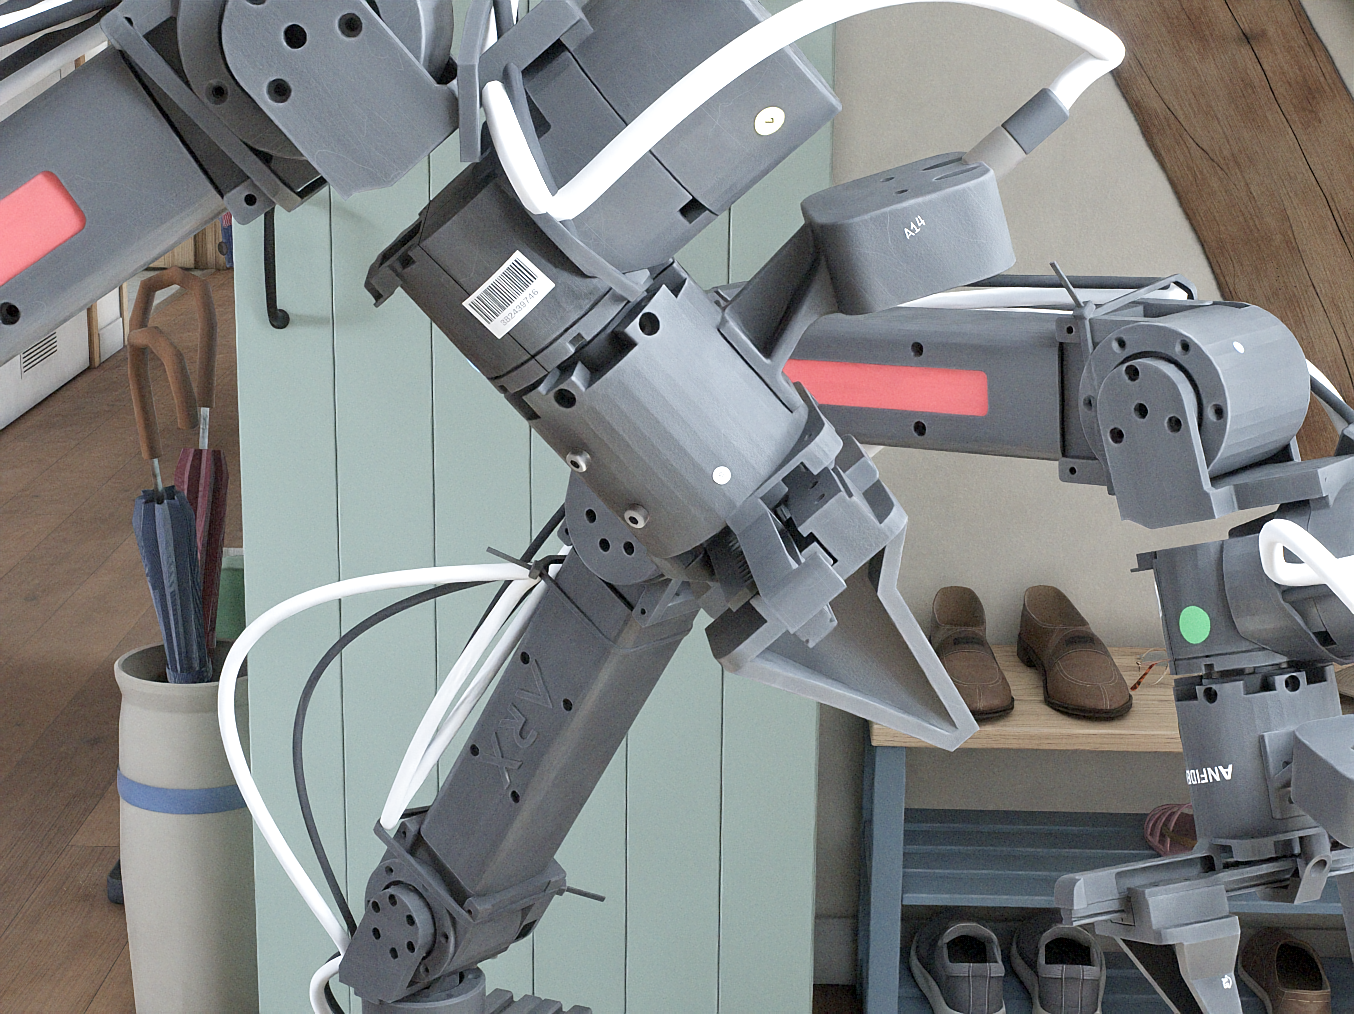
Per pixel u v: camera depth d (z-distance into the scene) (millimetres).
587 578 1078
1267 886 891
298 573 2580
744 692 2594
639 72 604
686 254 2484
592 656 1085
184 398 2684
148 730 2937
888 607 657
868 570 665
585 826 2637
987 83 2931
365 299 2507
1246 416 869
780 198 2467
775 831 2630
